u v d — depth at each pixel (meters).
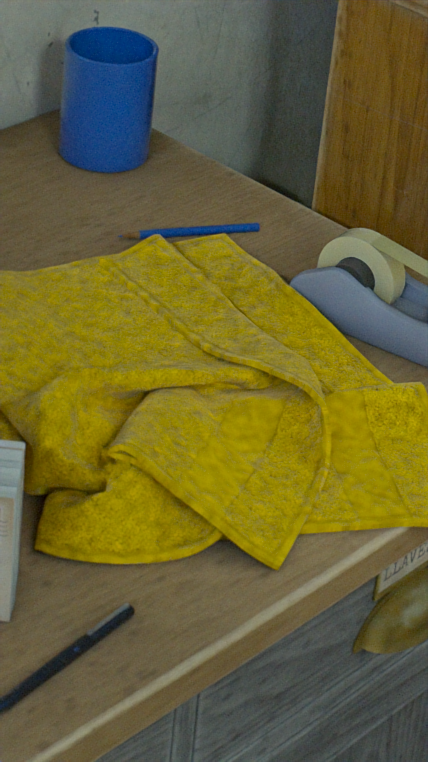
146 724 1.229
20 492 1.266
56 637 1.247
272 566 1.338
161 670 1.235
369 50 1.873
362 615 1.441
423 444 1.489
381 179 1.908
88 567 1.313
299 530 1.372
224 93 2.101
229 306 1.601
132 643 1.253
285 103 2.195
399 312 1.590
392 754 1.597
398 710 1.573
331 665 1.432
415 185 1.885
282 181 2.247
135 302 1.598
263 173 2.212
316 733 1.456
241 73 2.111
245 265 1.677
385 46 1.860
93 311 1.576
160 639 1.261
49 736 1.167
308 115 2.239
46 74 1.869
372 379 1.557
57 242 1.678
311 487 1.412
